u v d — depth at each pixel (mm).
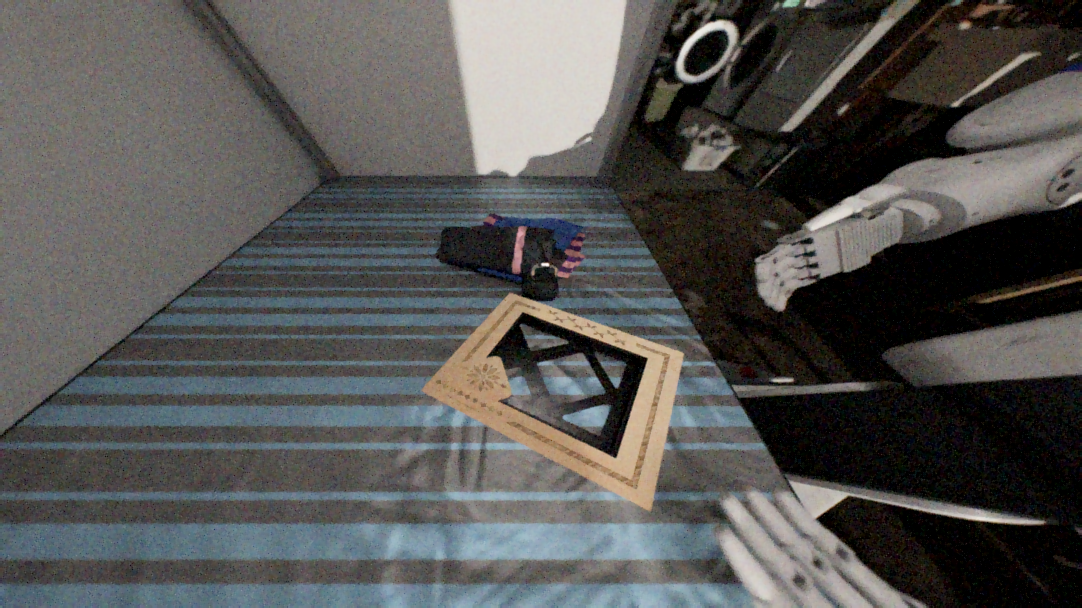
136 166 344
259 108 507
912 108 1798
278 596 182
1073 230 1775
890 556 670
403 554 197
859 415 238
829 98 1905
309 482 228
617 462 224
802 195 2141
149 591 184
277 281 410
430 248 473
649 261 448
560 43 452
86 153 304
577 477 231
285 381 293
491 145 624
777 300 234
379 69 487
